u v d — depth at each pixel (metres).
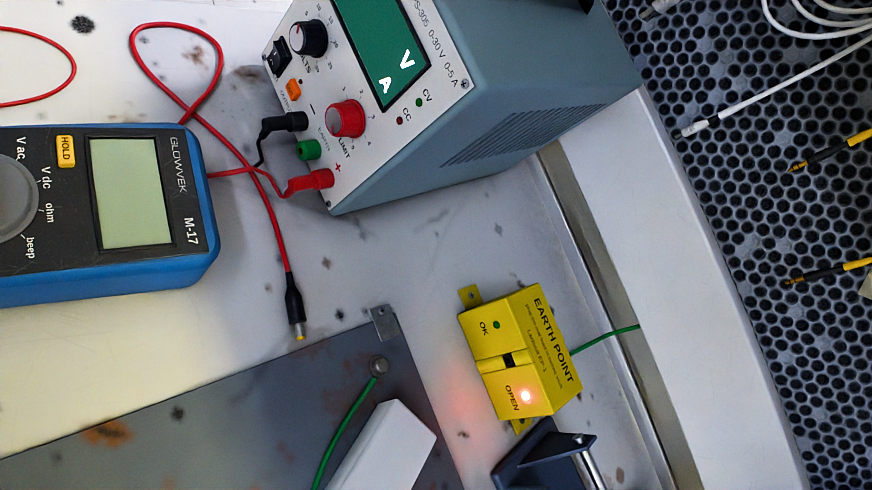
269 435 0.265
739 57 0.358
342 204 0.319
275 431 0.267
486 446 0.362
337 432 0.287
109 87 0.271
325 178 0.309
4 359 0.199
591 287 0.533
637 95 0.405
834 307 0.345
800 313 0.363
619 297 0.514
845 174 0.324
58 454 0.199
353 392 0.306
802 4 0.319
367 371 0.317
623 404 0.493
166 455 0.229
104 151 0.217
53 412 0.205
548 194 0.547
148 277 0.223
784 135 0.348
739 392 0.392
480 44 0.231
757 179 0.368
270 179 0.311
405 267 0.371
